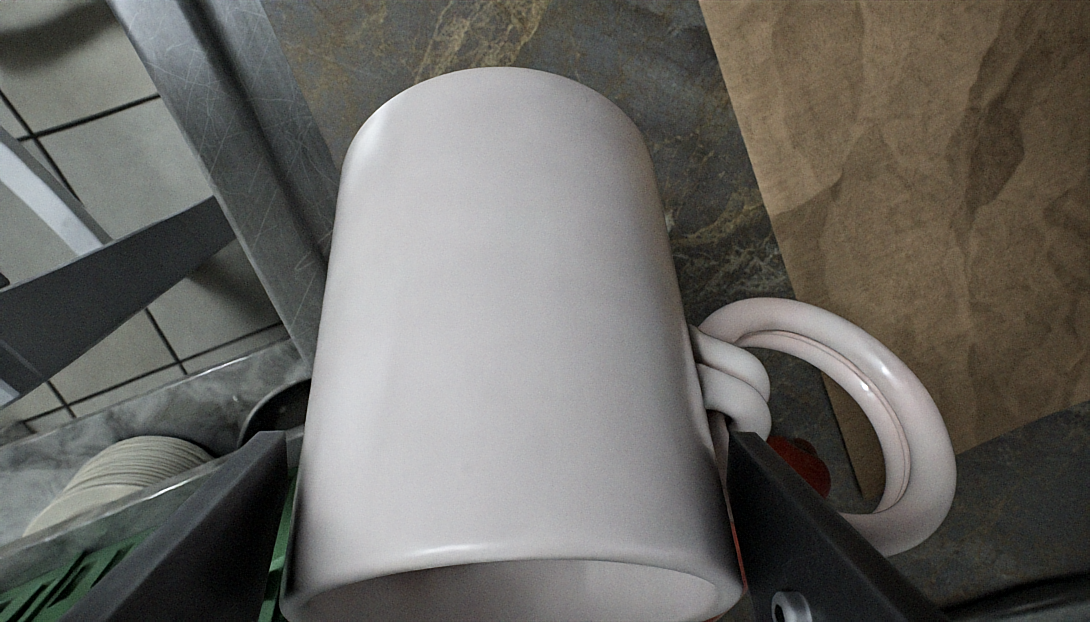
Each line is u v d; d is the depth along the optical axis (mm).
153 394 1012
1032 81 282
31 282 287
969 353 321
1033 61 279
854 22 262
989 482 351
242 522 94
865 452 329
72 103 996
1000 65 277
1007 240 305
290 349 1024
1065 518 365
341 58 236
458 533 83
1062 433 347
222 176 233
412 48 239
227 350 1150
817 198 282
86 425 1010
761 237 286
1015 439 344
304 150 245
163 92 222
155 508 665
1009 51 276
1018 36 275
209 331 1135
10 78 978
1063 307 321
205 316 1126
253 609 98
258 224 240
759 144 269
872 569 72
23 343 263
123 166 1033
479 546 81
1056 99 286
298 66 235
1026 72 280
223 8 227
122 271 355
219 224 521
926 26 267
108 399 1143
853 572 73
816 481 282
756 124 267
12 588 667
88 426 1011
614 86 255
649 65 255
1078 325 325
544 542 82
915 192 289
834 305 300
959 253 303
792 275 291
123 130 1017
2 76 976
